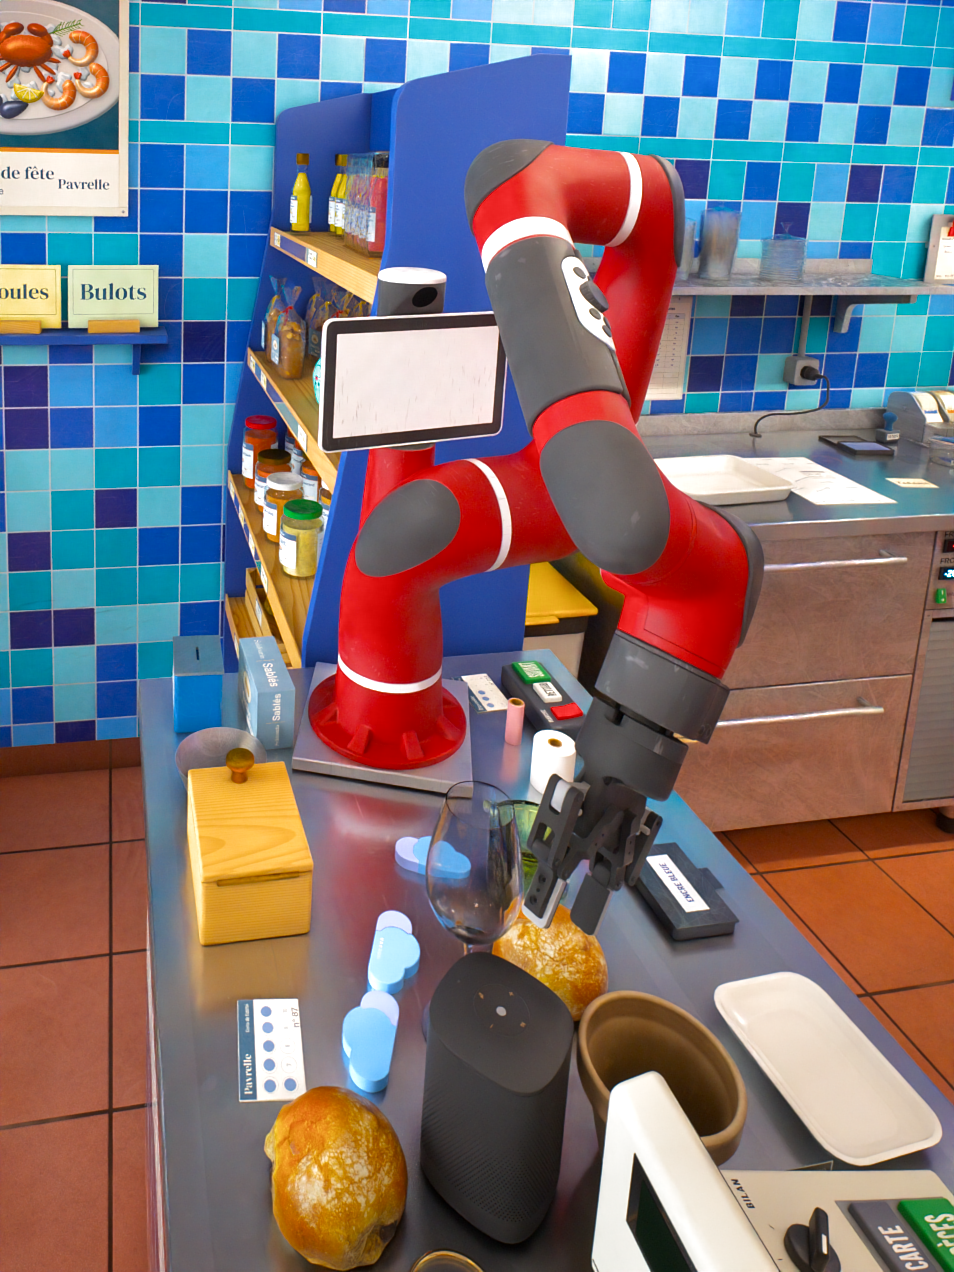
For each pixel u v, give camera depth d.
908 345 2.531
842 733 1.986
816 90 2.350
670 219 0.919
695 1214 0.472
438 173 1.253
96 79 2.035
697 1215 0.471
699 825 1.014
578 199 0.900
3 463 2.155
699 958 0.843
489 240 0.860
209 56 2.078
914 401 2.417
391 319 1.044
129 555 2.246
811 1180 0.573
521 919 0.825
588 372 0.703
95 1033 1.627
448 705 1.179
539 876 0.659
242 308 2.189
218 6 2.063
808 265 2.417
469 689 1.266
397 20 2.136
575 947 0.789
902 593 1.949
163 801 1.033
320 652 1.346
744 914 0.894
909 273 2.492
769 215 2.388
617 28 2.230
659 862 0.937
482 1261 0.607
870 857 2.092
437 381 1.080
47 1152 1.433
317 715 1.152
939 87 2.410
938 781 2.068
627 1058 0.695
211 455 2.238
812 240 2.422
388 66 2.151
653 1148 0.504
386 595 1.045
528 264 0.799
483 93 1.244
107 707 2.304
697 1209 0.474
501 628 1.391
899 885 2.012
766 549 1.869
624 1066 0.694
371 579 1.045
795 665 1.933
